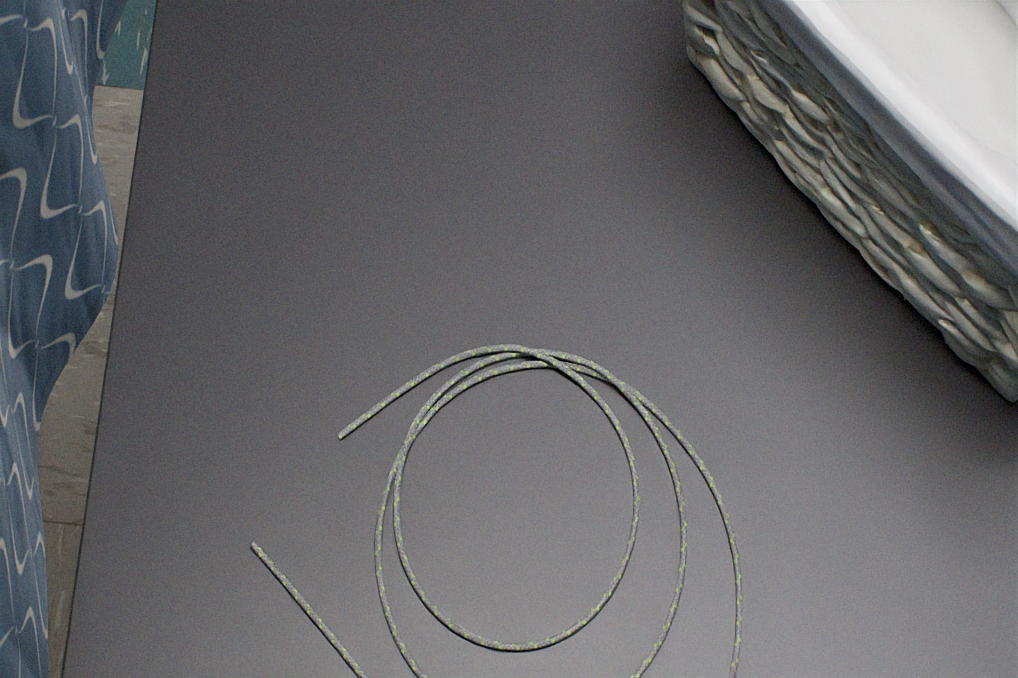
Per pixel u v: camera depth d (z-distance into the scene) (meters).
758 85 1.167
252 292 1.186
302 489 1.151
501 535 1.143
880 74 1.060
